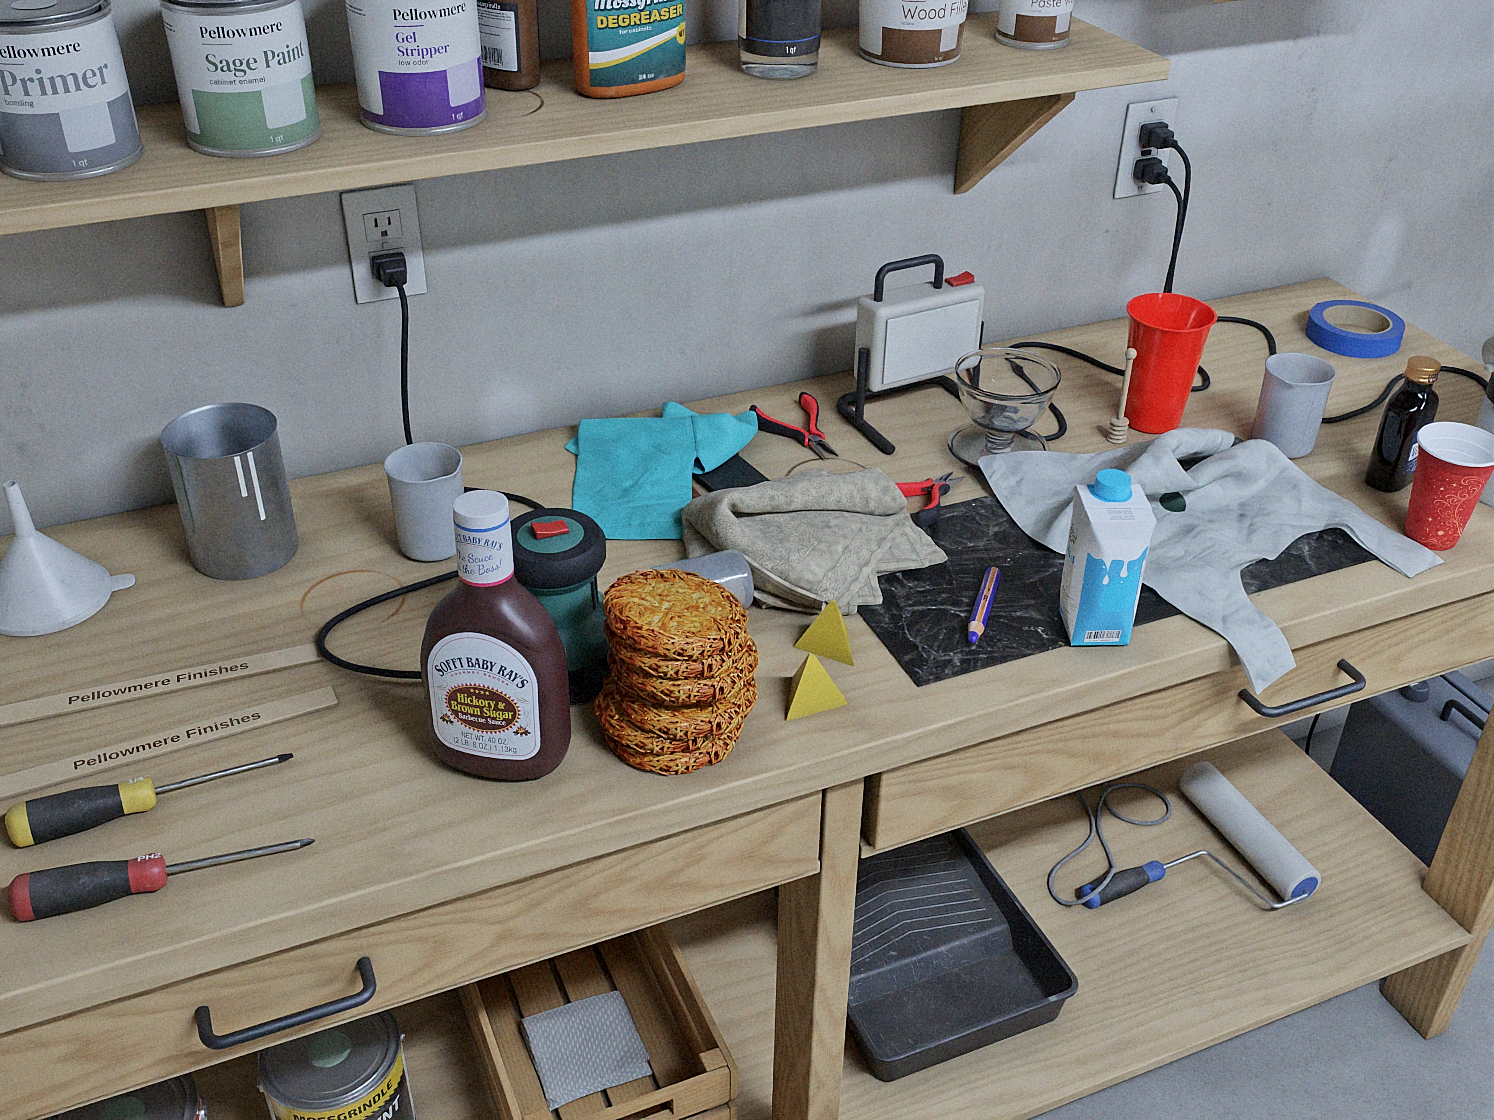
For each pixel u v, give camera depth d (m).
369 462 1.575
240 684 1.273
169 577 1.400
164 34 1.278
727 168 1.559
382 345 1.510
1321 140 1.868
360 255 1.446
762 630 1.343
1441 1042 2.061
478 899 1.161
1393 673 1.513
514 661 1.110
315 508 1.501
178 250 1.379
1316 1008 2.106
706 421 1.564
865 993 1.837
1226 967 1.891
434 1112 1.705
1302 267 1.973
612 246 1.554
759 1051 1.779
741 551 1.364
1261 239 1.917
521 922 1.195
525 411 1.618
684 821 1.178
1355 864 2.040
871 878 1.947
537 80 1.342
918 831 1.338
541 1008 1.812
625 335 1.617
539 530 1.212
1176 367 1.584
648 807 1.157
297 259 1.428
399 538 1.420
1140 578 1.293
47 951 1.034
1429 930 1.945
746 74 1.389
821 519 1.408
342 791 1.167
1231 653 1.350
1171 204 1.826
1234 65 1.751
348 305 1.473
